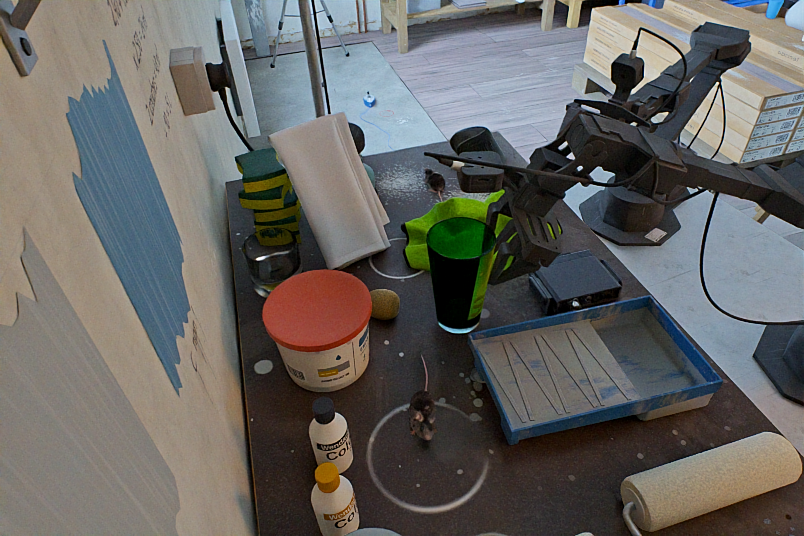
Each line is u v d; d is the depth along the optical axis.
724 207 1.265
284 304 0.693
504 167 0.535
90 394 0.256
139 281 0.377
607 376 0.672
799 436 0.825
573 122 0.615
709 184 0.628
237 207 1.046
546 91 3.242
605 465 0.619
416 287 0.855
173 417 0.386
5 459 0.179
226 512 0.484
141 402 0.326
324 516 0.530
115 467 0.266
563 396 0.650
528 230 0.620
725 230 1.202
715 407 0.668
